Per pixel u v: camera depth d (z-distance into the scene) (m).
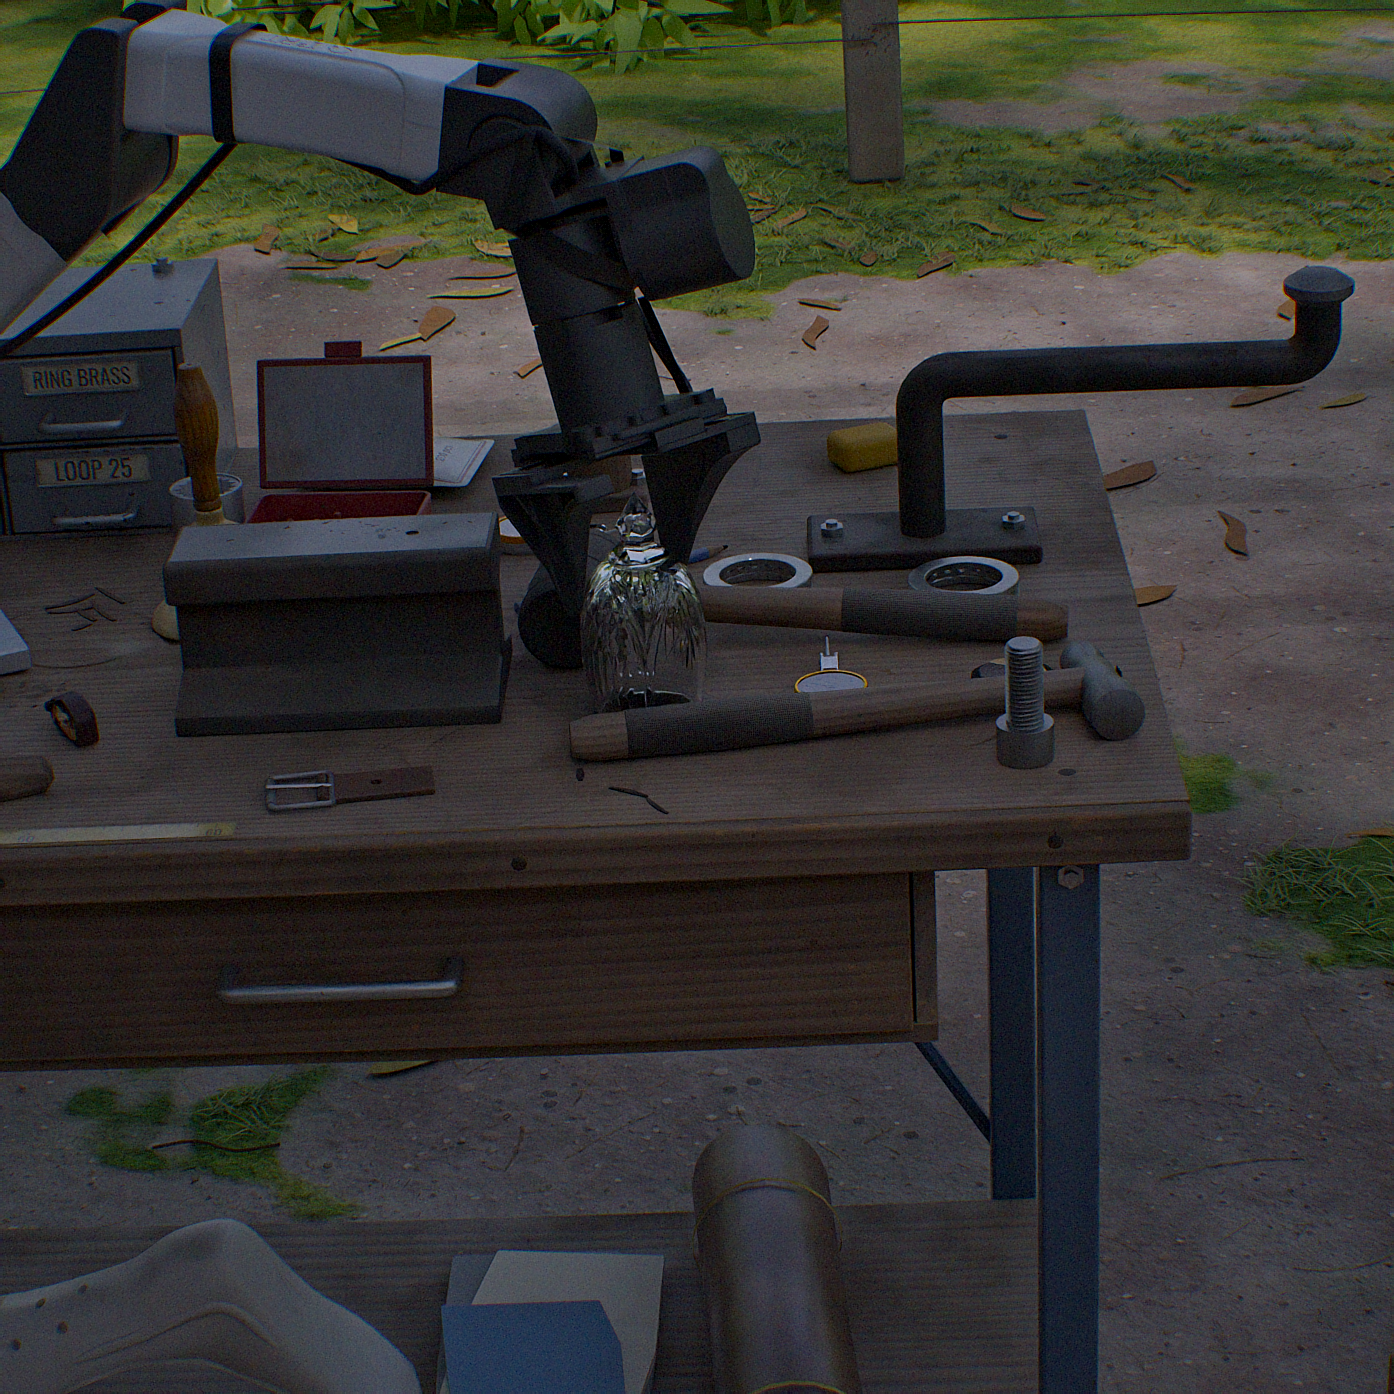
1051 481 2.122
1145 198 5.689
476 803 1.735
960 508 2.087
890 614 1.881
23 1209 2.927
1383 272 5.260
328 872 1.706
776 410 4.789
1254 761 3.633
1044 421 2.228
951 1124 2.981
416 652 1.852
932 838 1.691
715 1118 3.015
